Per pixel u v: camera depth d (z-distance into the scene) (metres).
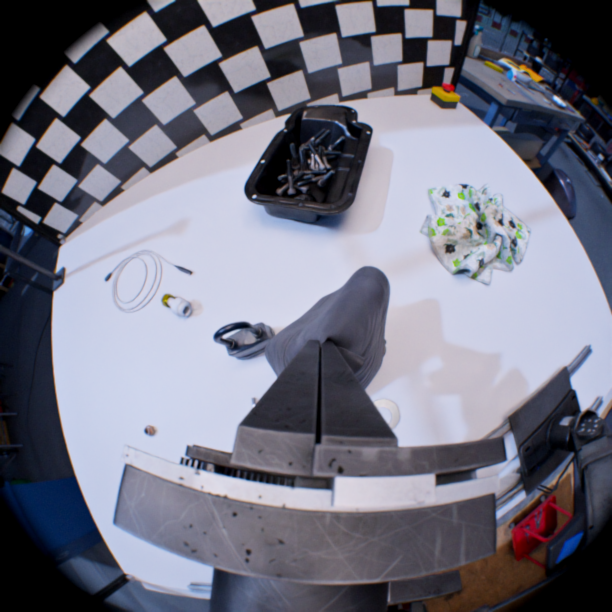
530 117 0.650
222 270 0.429
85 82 0.196
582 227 1.214
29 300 1.476
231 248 0.439
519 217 0.418
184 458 0.078
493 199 0.392
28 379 1.243
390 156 0.477
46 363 1.262
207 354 0.391
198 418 0.364
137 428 0.364
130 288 0.440
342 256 0.417
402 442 0.333
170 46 0.241
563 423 0.242
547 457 0.257
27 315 1.430
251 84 0.422
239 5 0.205
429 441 0.329
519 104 0.534
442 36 0.329
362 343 0.179
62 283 0.470
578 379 0.314
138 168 0.498
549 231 0.404
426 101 0.548
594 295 0.352
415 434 0.334
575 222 1.230
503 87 0.545
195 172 0.512
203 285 0.424
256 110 0.503
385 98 0.554
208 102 0.425
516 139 0.984
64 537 0.474
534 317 0.360
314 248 0.425
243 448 0.050
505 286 0.381
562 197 1.178
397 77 0.488
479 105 1.665
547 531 0.632
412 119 0.517
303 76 0.442
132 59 0.221
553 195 1.258
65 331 0.434
